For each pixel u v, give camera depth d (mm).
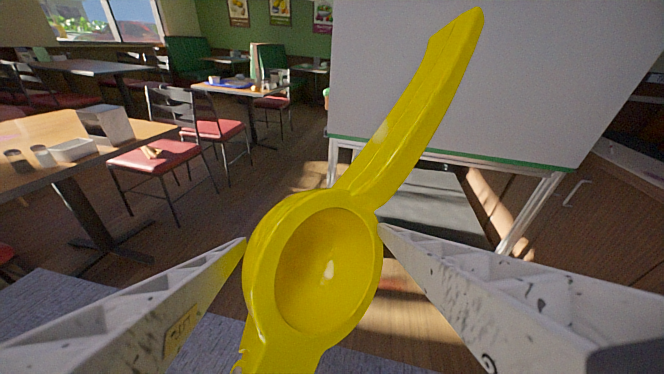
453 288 52
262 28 4787
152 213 1701
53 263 1297
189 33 4805
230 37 5007
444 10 767
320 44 4719
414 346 1073
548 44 756
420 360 1026
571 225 999
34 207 1663
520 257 1272
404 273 1415
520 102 856
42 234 1463
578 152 902
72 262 1311
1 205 1655
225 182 2124
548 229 1117
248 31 4872
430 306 1246
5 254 813
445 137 978
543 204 1057
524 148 936
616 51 731
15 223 1523
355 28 844
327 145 3055
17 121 1144
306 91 5267
